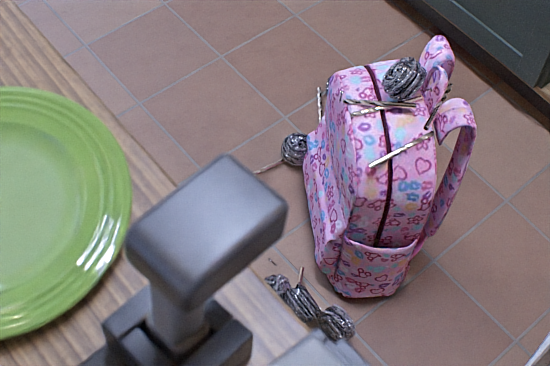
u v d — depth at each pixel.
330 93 1.523
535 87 1.880
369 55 2.059
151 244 0.506
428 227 1.572
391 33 2.108
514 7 1.777
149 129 1.894
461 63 2.062
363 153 1.387
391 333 1.637
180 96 1.954
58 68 0.809
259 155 1.868
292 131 1.911
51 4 2.114
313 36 2.086
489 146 1.916
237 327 0.609
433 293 1.692
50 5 2.112
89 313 0.663
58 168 0.731
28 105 0.752
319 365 0.511
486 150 1.909
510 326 1.656
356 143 1.390
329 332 1.594
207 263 0.499
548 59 1.784
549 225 1.799
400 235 1.505
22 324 0.627
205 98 1.954
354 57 2.052
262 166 1.851
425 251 1.748
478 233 1.779
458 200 1.825
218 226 0.514
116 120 0.776
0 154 0.737
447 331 1.644
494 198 1.833
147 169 0.745
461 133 1.403
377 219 1.462
